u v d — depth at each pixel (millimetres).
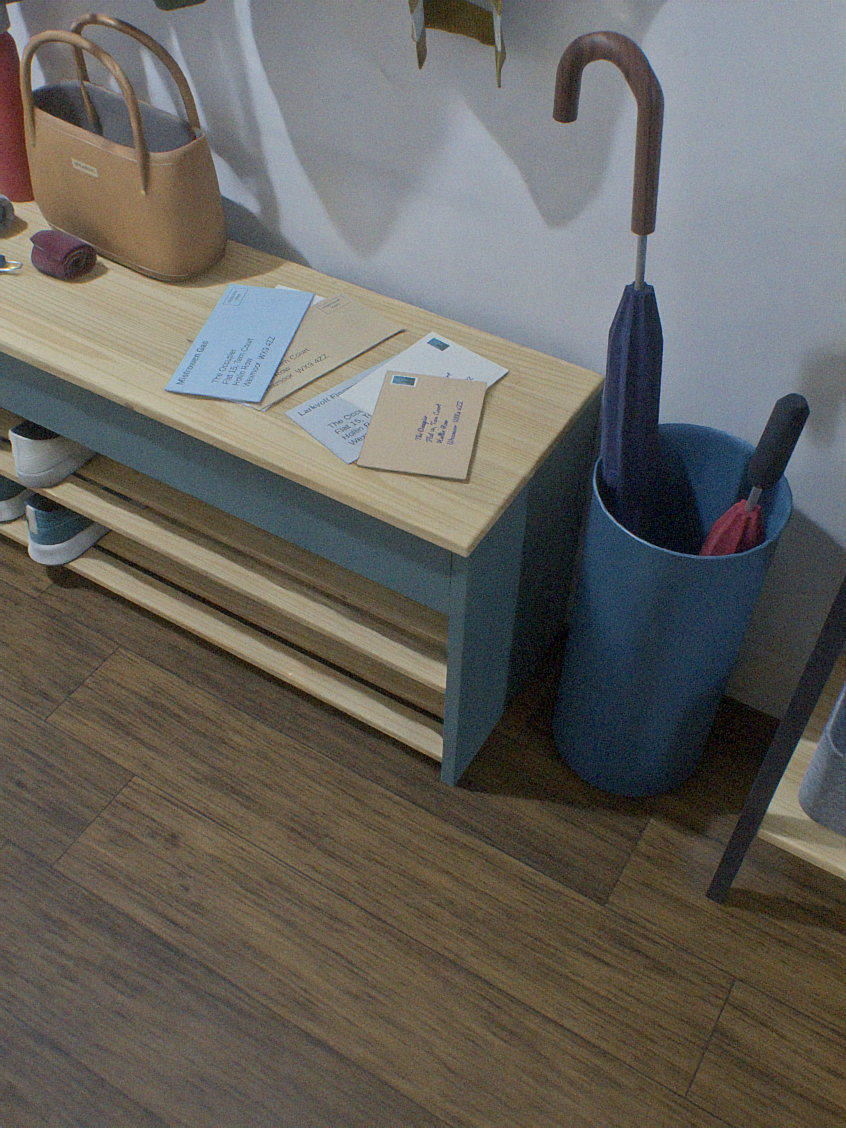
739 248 1117
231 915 1303
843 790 1136
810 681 1007
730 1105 1169
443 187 1259
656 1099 1172
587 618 1252
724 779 1439
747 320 1163
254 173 1397
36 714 1492
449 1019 1226
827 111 989
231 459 1221
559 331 1303
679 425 1222
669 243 1154
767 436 1030
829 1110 1168
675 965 1271
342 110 1265
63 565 1625
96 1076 1179
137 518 1473
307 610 1369
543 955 1276
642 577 1134
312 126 1302
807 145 1017
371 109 1243
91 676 1536
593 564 1197
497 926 1299
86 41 1216
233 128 1368
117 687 1524
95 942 1279
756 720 1503
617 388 1092
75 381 1261
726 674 1280
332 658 1505
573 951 1280
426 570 1162
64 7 1388
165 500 1497
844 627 945
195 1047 1201
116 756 1449
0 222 1446
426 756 1456
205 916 1302
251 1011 1228
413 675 1311
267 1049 1201
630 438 1125
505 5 1084
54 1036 1207
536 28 1082
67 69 1454
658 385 1094
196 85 1356
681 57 1026
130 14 1339
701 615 1154
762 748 1473
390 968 1263
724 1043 1213
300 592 1389
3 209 1441
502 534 1174
